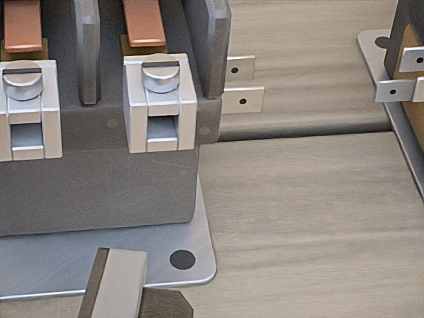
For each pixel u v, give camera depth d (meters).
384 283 0.207
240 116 0.242
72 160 0.194
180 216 0.210
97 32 0.170
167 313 0.126
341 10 0.276
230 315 0.199
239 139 0.242
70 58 0.191
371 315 0.201
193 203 0.209
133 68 0.171
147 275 0.203
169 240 0.210
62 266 0.203
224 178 0.226
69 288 0.199
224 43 0.175
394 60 0.246
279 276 0.207
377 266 0.211
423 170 0.230
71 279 0.201
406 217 0.221
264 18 0.271
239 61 0.199
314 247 0.213
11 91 0.162
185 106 0.166
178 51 0.194
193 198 0.208
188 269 0.205
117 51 0.193
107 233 0.210
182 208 0.209
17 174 0.194
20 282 0.199
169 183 0.203
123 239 0.209
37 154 0.169
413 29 0.231
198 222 0.214
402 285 0.207
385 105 0.246
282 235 0.215
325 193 0.225
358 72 0.257
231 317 0.199
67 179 0.197
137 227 0.212
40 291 0.198
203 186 0.224
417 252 0.214
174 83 0.166
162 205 0.207
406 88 0.229
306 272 0.208
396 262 0.212
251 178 0.227
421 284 0.208
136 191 0.203
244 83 0.251
